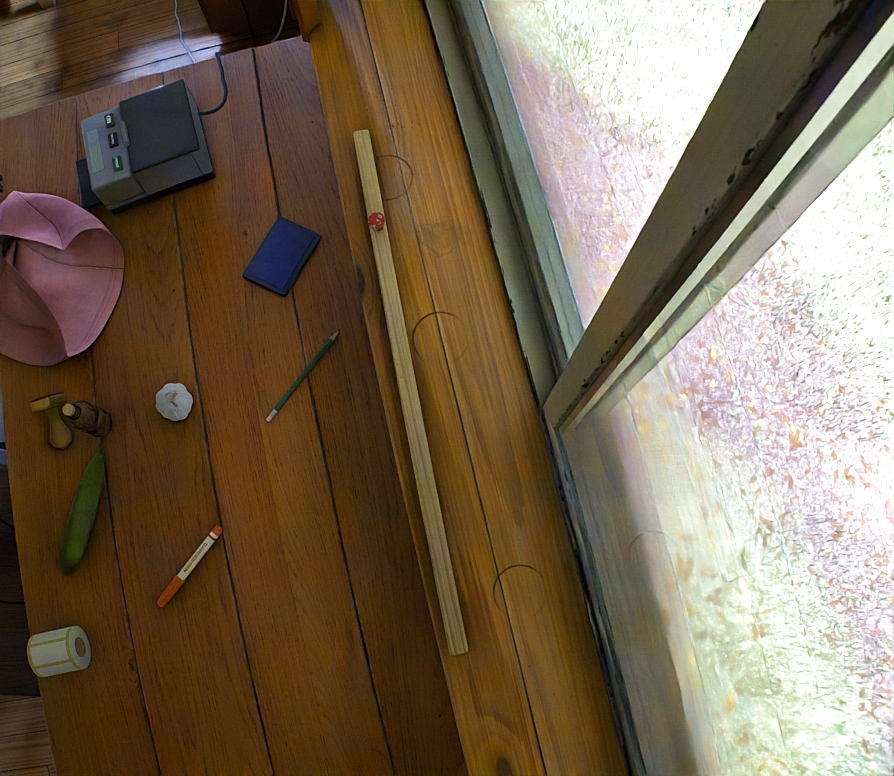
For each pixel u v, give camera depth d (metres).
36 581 0.950
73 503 0.942
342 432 0.999
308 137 1.099
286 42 1.140
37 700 1.599
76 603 0.944
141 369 1.017
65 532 0.928
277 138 1.098
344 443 0.996
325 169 1.086
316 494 0.981
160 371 1.017
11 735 1.582
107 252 1.055
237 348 1.024
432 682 0.928
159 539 0.965
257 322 1.033
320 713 0.918
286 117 1.107
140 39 2.005
